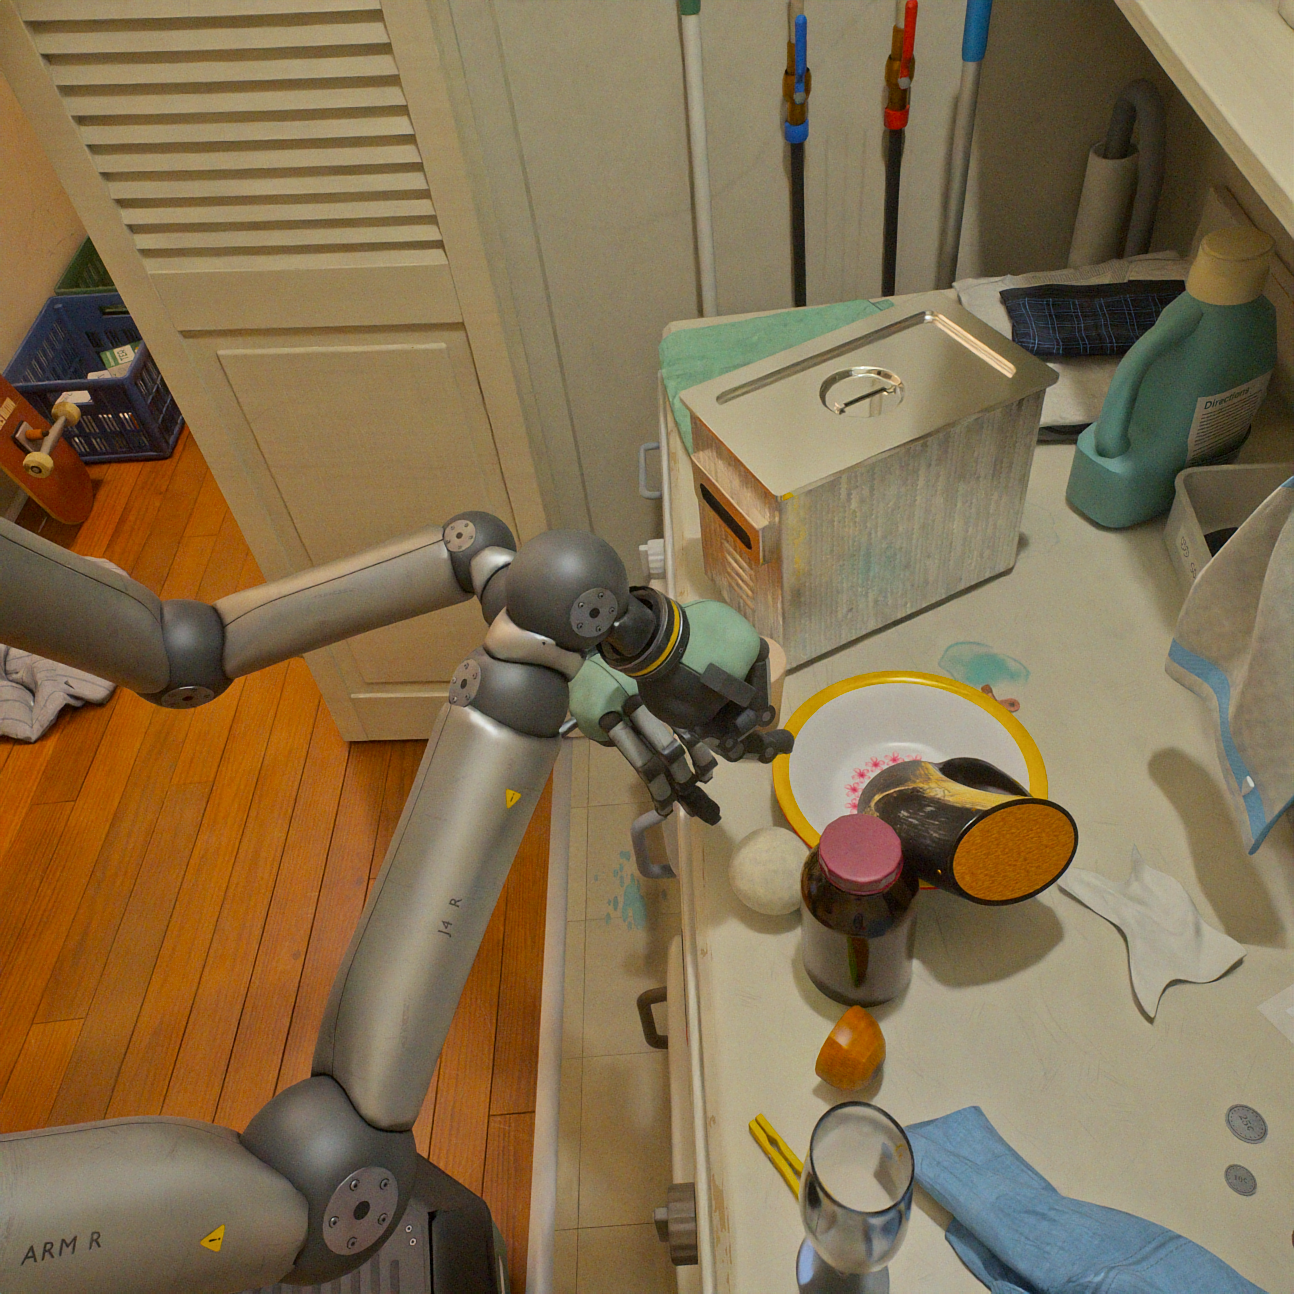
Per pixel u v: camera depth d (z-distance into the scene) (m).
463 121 1.506
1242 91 0.804
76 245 3.373
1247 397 1.131
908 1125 0.816
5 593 0.875
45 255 3.214
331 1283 1.401
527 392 1.795
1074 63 1.572
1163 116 1.475
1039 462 1.291
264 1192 0.607
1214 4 0.898
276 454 1.768
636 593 0.770
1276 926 0.901
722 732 0.798
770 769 1.040
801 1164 0.803
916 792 0.880
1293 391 1.297
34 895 2.129
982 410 0.985
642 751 0.938
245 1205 0.600
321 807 2.192
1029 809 0.820
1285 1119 0.811
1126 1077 0.835
